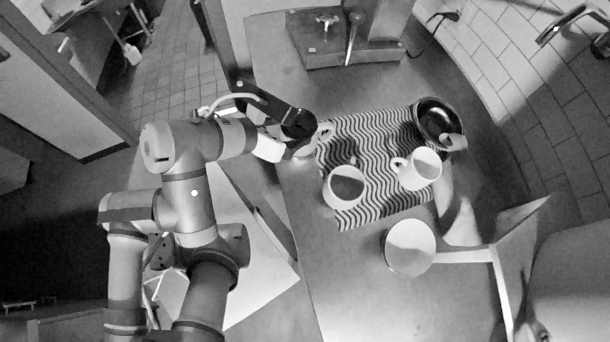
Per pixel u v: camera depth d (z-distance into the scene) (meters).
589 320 0.104
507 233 0.258
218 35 0.975
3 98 0.601
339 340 0.402
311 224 0.501
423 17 0.672
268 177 1.487
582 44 0.204
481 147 0.587
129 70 1.910
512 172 0.473
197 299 0.248
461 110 0.638
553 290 0.170
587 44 0.194
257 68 0.671
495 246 0.250
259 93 0.328
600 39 0.145
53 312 0.494
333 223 0.502
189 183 0.244
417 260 0.445
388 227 0.498
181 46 2.009
